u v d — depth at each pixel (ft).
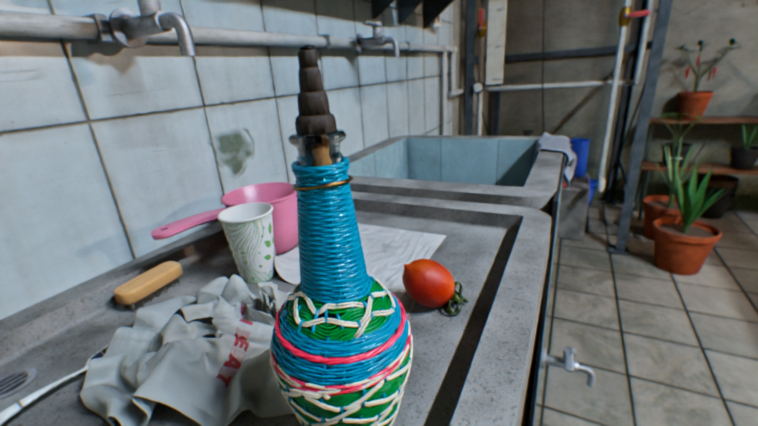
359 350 0.778
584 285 5.927
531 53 8.864
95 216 1.817
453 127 7.138
